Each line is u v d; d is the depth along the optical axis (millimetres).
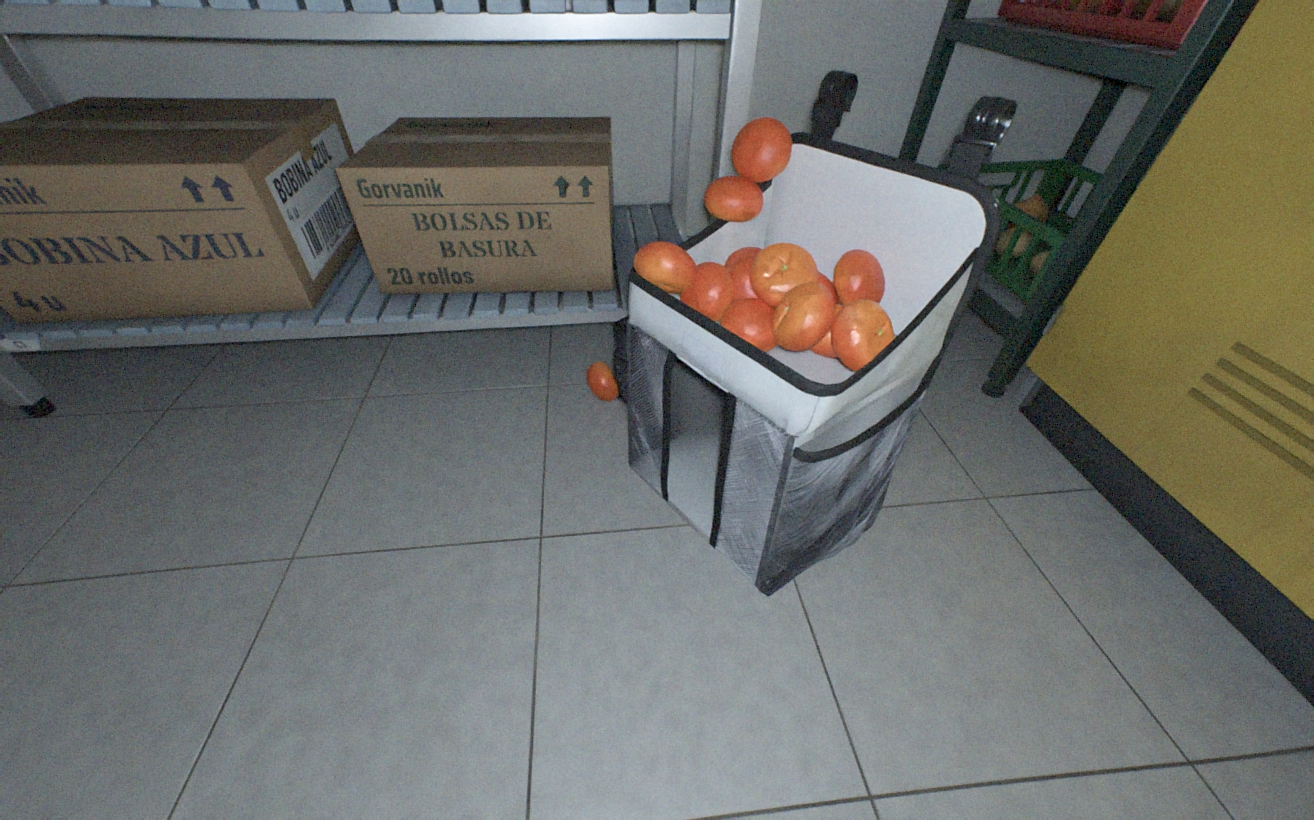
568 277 889
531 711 566
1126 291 696
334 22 602
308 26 602
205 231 757
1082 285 756
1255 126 561
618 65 1031
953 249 534
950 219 525
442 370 1013
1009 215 955
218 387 970
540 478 811
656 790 513
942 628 636
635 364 721
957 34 985
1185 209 626
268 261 797
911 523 751
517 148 835
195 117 877
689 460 832
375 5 589
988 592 672
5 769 529
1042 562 705
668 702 572
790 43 1038
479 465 830
